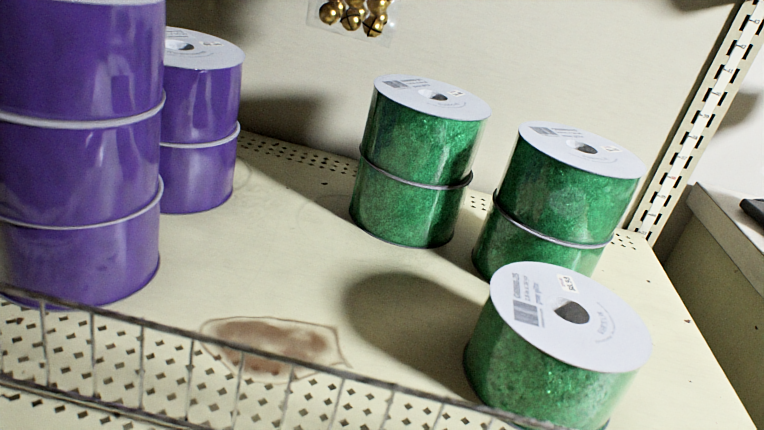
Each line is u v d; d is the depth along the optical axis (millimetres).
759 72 718
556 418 356
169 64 425
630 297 546
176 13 630
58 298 268
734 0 562
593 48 598
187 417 301
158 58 338
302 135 681
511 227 483
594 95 621
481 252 521
